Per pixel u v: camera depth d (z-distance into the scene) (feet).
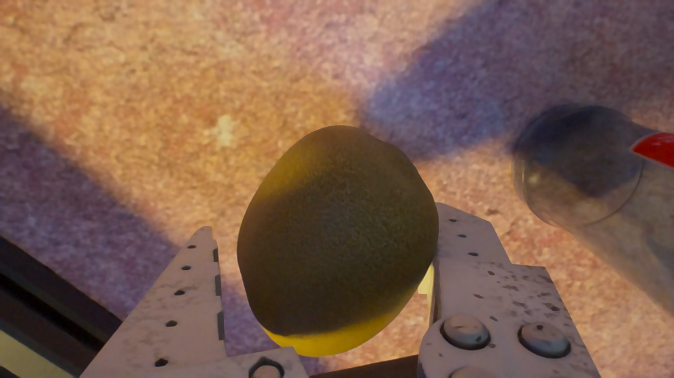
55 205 0.513
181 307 0.292
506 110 0.537
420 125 0.531
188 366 0.212
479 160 0.552
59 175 0.503
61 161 0.499
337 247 0.311
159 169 0.513
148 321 0.278
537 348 0.209
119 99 0.486
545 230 0.592
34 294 0.499
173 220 0.533
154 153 0.507
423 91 0.519
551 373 0.198
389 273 0.315
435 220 0.344
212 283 0.318
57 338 0.476
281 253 0.325
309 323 0.327
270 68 0.493
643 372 0.685
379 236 0.310
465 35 0.505
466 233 0.391
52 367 0.461
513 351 0.209
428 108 0.526
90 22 0.461
